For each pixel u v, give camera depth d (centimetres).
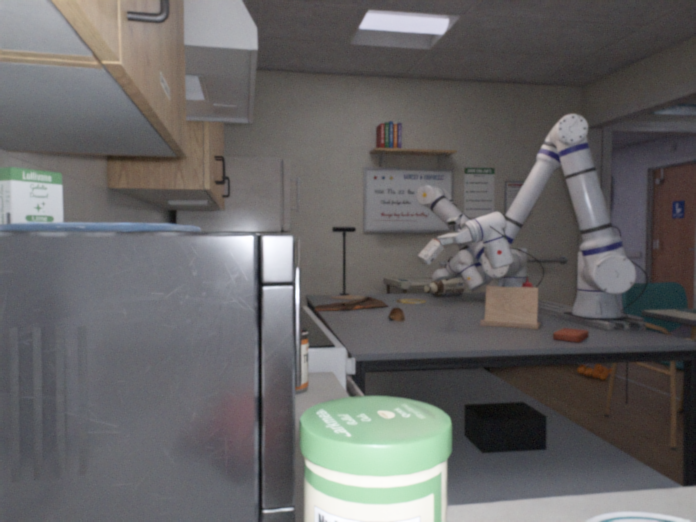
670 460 290.2
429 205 336.9
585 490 203.7
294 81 449.5
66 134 89.4
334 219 460.0
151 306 45.0
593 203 225.5
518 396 321.3
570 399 395.5
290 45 389.4
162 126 83.1
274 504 47.6
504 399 315.2
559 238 499.2
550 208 496.4
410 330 228.8
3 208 75.0
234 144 442.5
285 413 47.4
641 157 796.6
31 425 43.7
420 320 256.4
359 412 37.3
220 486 46.7
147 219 258.3
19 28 44.5
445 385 344.2
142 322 45.0
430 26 358.7
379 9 326.8
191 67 132.8
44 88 62.1
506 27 358.0
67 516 44.5
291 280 47.1
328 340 128.3
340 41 381.1
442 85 473.0
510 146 486.9
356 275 465.4
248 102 164.5
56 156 134.4
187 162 188.1
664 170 765.8
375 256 467.9
